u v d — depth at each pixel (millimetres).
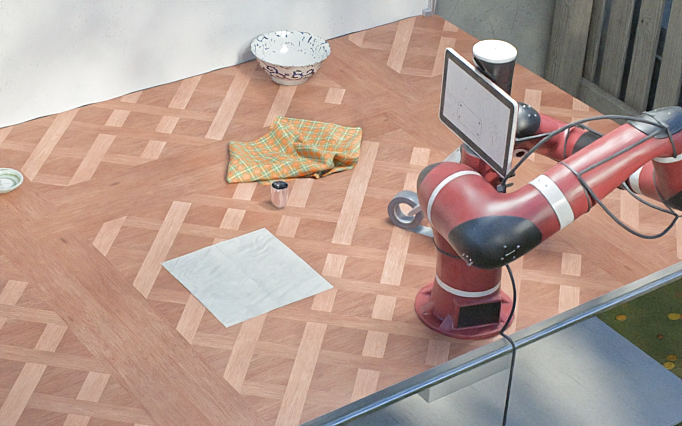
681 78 4762
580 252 3342
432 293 3109
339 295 3157
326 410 2841
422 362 2980
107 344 2977
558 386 3863
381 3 4241
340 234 3354
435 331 3066
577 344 4018
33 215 3355
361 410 2921
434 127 3790
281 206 3417
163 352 2964
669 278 3359
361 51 4131
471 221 2762
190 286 3153
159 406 2826
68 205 3397
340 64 4058
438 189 2847
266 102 3856
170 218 3373
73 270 3184
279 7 4024
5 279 3144
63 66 3697
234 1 3924
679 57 4729
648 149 2789
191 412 2816
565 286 3227
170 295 3126
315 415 2827
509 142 2780
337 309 3115
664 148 2801
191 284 3160
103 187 3469
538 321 3115
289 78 3895
